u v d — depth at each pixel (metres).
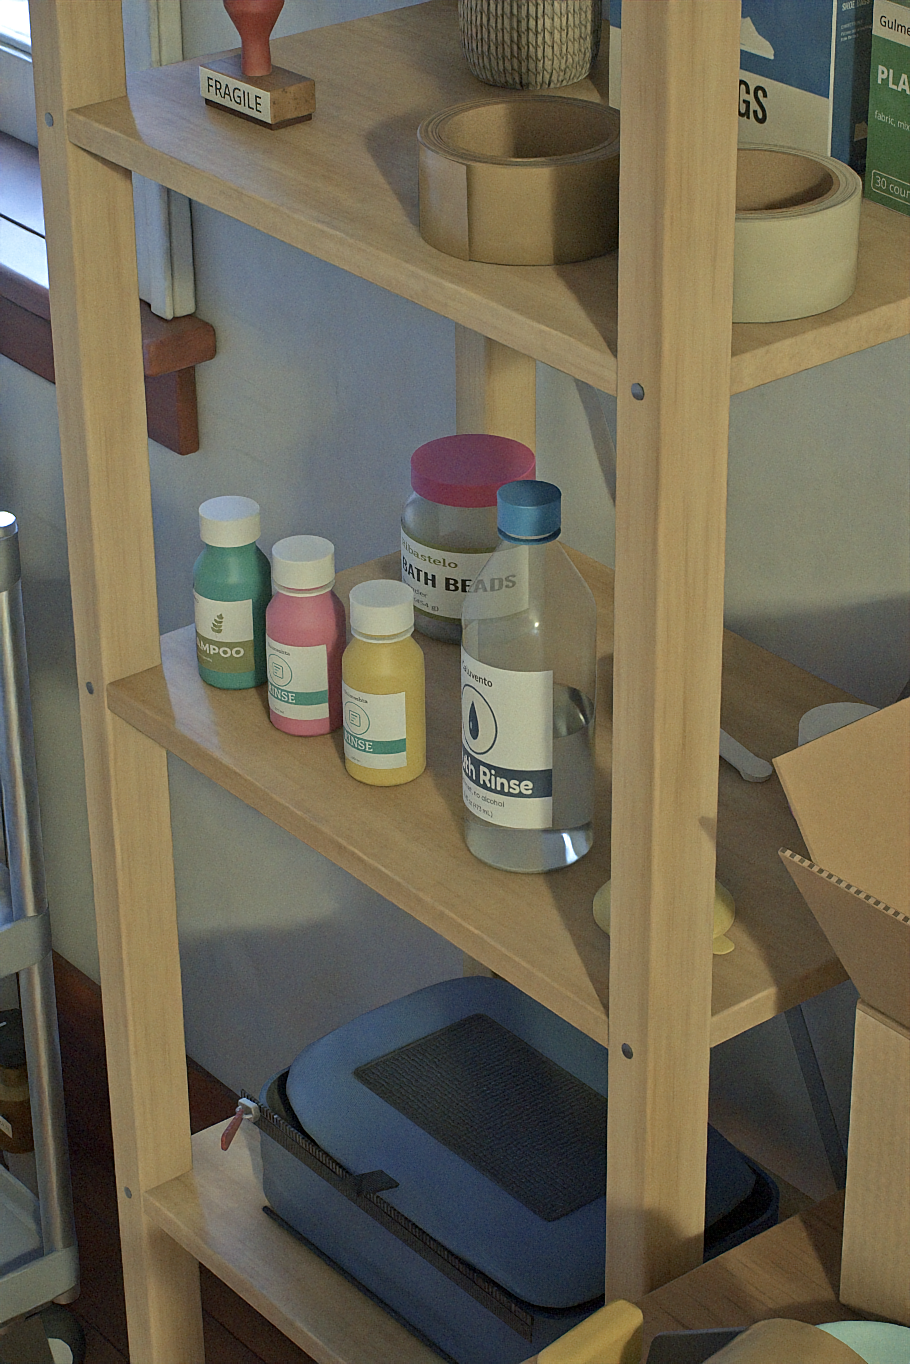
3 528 2.188
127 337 1.783
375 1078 1.968
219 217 2.267
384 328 2.149
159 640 1.878
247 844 2.511
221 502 1.830
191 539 2.435
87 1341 2.645
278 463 2.305
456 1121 1.929
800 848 1.698
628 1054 1.553
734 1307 1.529
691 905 1.519
